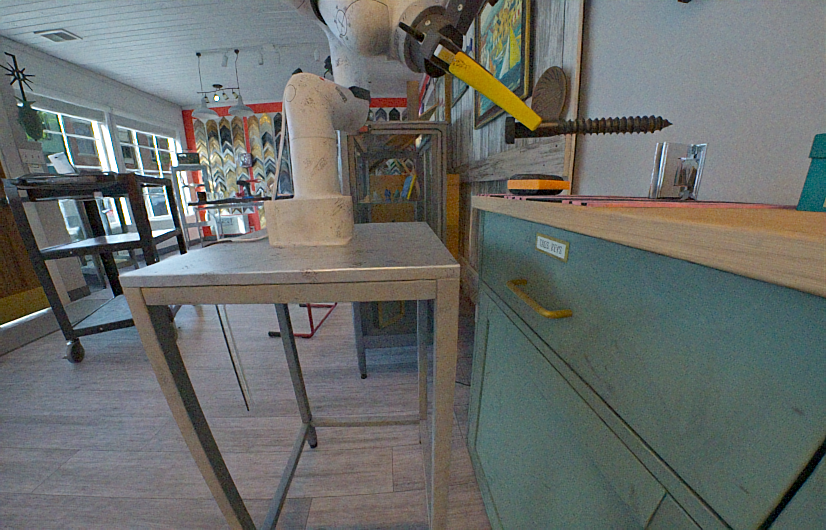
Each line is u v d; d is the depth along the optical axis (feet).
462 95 6.117
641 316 0.643
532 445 1.257
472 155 5.852
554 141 2.736
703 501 0.475
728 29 1.249
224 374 3.932
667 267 0.568
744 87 1.222
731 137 1.315
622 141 2.097
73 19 6.178
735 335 0.431
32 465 2.238
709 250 0.430
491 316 1.783
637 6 1.774
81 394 3.290
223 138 14.898
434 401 1.145
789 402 0.351
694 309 0.507
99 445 2.558
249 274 0.915
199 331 5.228
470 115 5.739
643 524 0.604
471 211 6.200
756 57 1.150
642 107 1.868
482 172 5.064
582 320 0.881
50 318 5.586
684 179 1.191
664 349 0.577
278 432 2.942
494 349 1.788
